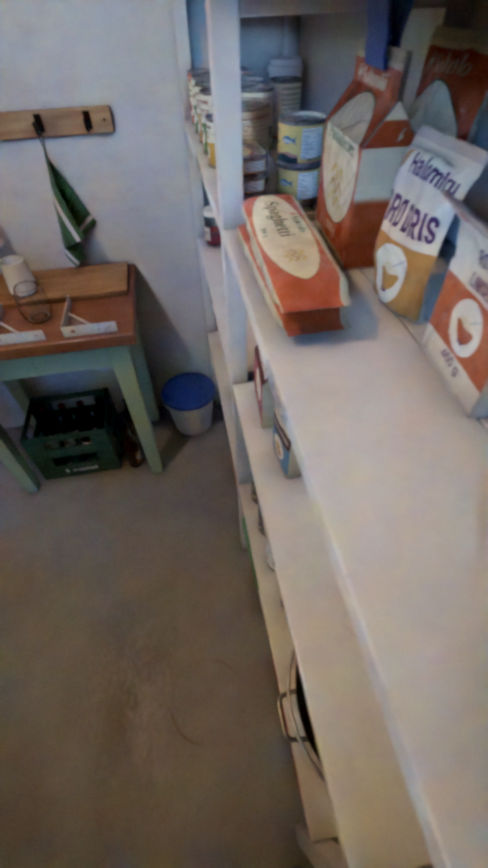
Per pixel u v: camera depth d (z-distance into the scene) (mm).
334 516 286
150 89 1098
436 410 353
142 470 1712
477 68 417
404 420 346
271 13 457
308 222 486
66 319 1170
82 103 1095
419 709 210
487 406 338
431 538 273
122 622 1305
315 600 559
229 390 1412
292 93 889
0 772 1063
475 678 218
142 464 1734
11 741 1106
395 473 309
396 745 212
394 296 440
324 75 922
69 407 1729
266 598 934
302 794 708
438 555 265
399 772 436
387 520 283
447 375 370
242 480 1137
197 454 1763
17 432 1878
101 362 1237
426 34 569
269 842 964
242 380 860
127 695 1171
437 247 383
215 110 514
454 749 199
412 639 232
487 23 466
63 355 1195
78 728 1122
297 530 630
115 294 1273
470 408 339
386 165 440
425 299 427
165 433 1850
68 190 1210
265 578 965
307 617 544
